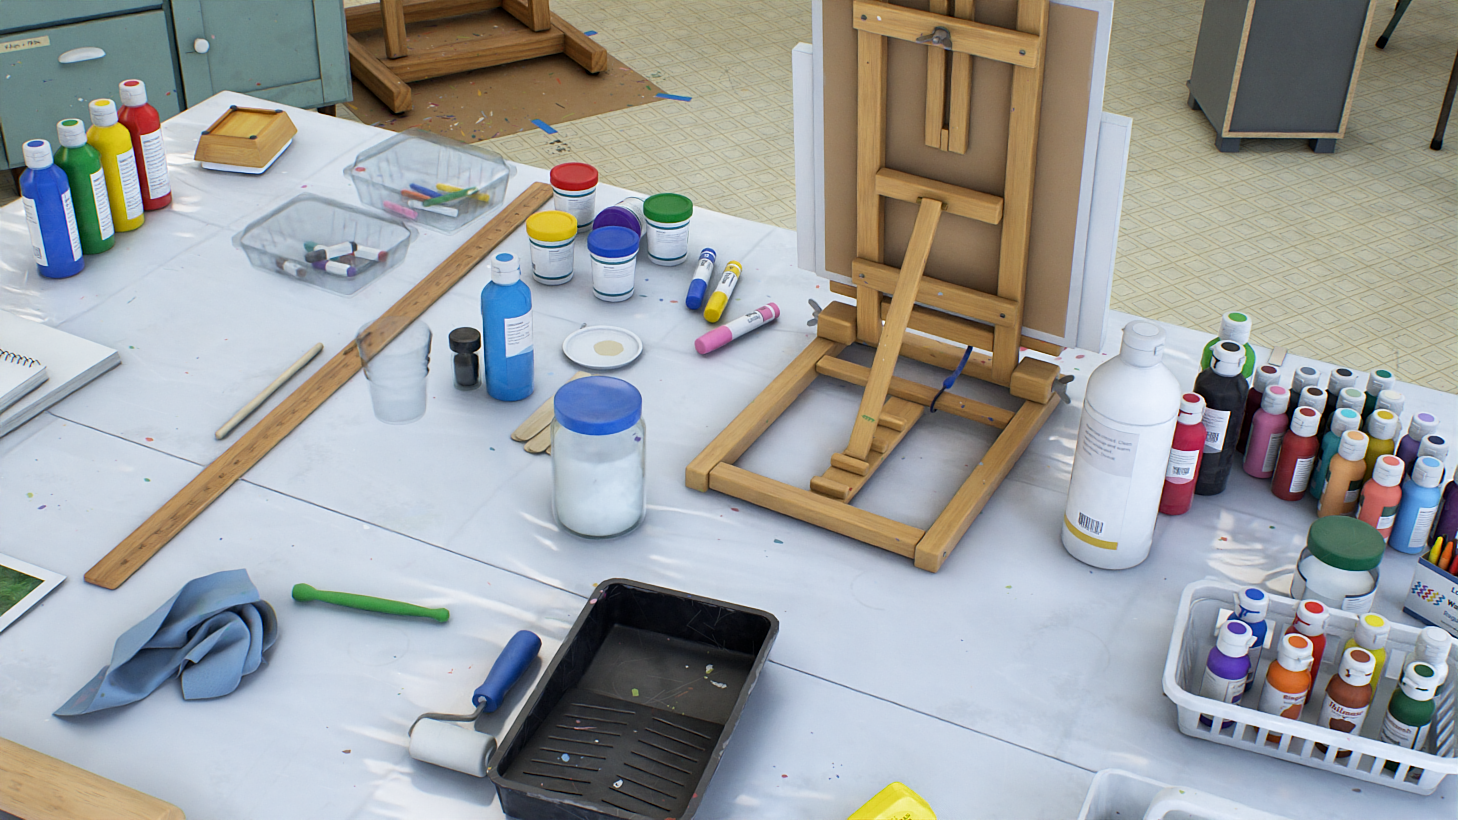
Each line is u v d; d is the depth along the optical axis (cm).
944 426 186.5
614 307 205.6
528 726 140.6
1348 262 375.9
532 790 133.4
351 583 161.4
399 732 145.3
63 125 204.8
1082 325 181.4
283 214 222.9
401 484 174.6
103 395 186.5
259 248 215.1
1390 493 166.5
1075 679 153.4
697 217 225.8
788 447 182.4
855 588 163.1
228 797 138.6
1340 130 418.7
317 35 394.3
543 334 199.9
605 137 417.9
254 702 147.8
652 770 138.5
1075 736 147.4
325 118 248.0
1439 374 338.0
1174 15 499.8
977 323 187.7
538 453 179.9
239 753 142.7
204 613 151.6
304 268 208.2
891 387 188.4
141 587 160.0
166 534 165.7
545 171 235.8
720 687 150.4
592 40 449.5
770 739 146.0
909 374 195.2
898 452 182.3
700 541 168.4
